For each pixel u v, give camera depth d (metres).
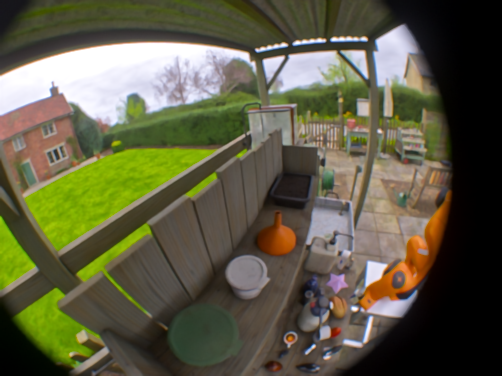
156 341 0.249
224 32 0.816
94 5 0.253
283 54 1.211
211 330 0.204
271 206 0.655
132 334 0.210
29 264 1.961
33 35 0.210
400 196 1.669
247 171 0.508
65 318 1.156
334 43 0.889
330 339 0.402
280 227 0.457
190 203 0.319
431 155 2.069
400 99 5.165
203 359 0.154
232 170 0.434
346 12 0.427
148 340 0.239
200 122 7.573
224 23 0.674
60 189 6.432
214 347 0.173
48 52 0.289
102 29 0.394
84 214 3.739
